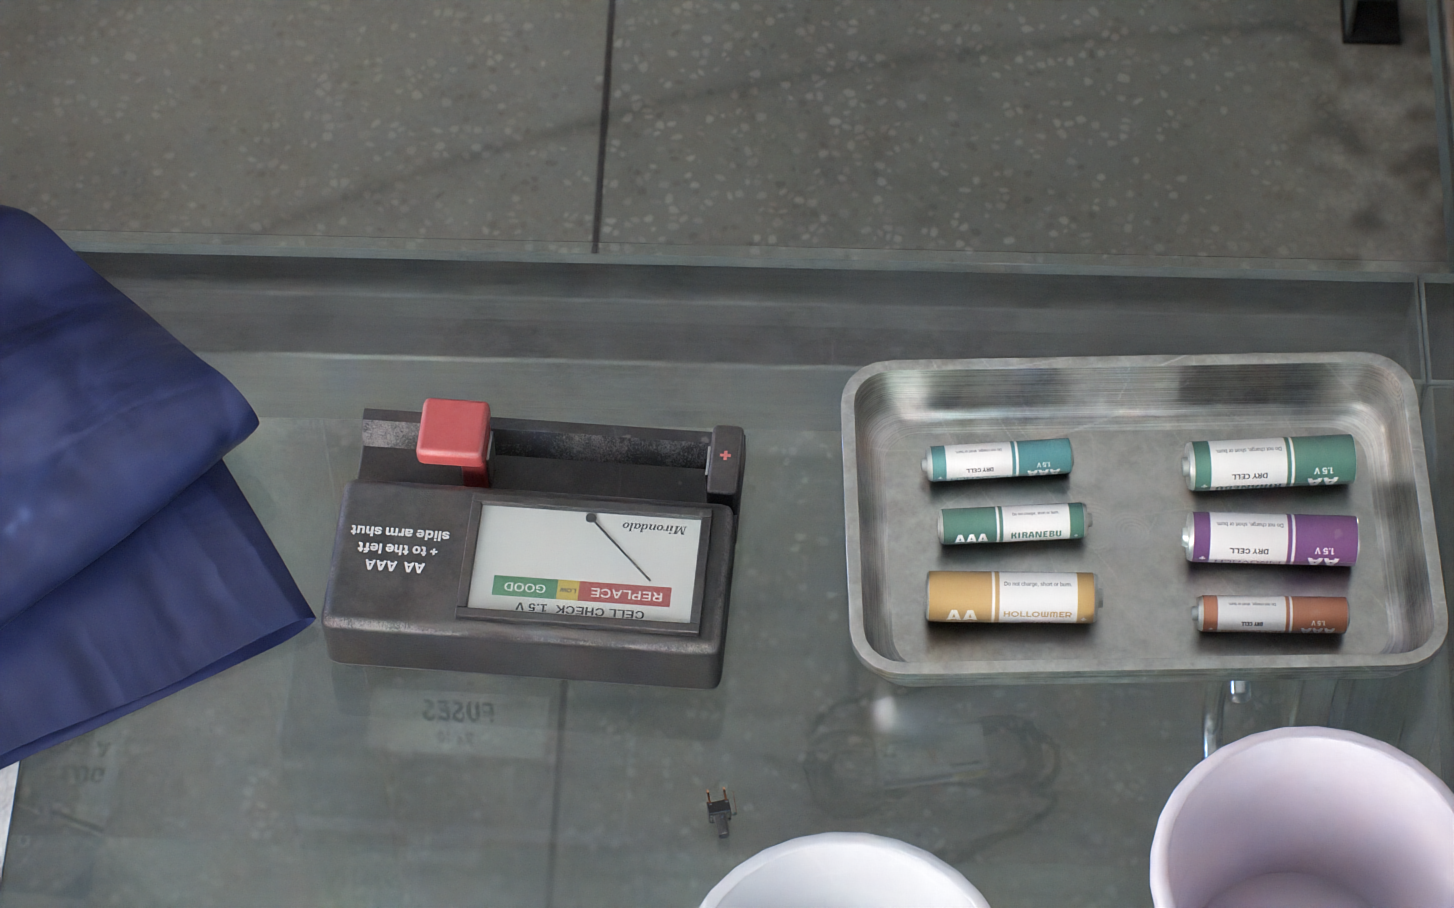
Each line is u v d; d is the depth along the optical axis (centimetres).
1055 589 107.9
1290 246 231.3
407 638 106.9
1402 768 99.7
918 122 237.0
